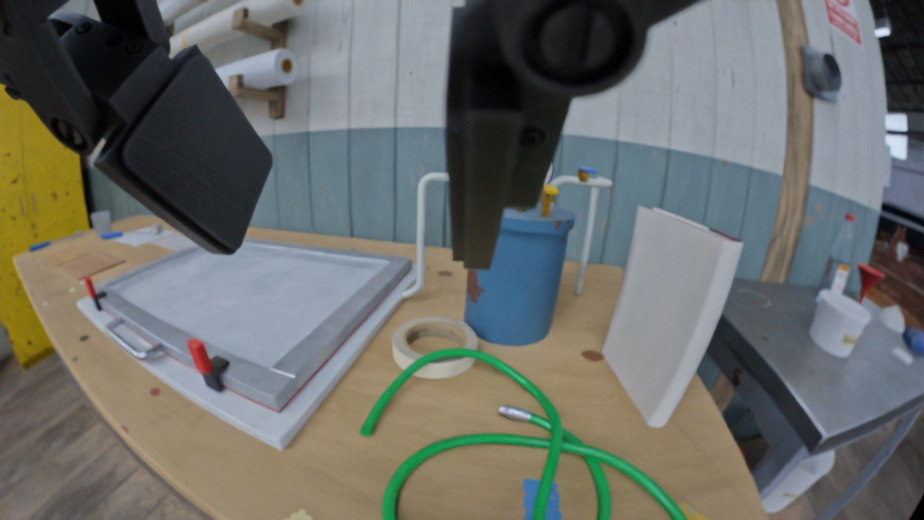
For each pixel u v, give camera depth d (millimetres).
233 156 62
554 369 365
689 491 163
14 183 807
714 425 226
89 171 1420
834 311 254
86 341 312
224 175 60
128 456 758
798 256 533
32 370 893
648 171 644
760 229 570
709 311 204
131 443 197
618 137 647
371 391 329
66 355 266
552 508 185
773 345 328
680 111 573
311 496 195
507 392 330
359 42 740
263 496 186
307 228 960
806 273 530
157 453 192
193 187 51
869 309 309
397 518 184
